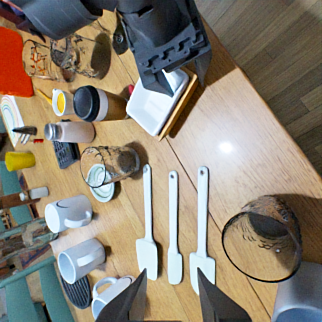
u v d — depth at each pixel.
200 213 0.360
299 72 0.846
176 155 0.385
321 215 0.263
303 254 0.281
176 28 0.225
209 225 0.360
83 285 0.636
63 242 0.704
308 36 0.815
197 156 0.357
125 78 0.432
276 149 0.283
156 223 0.435
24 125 0.768
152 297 0.473
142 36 0.220
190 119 0.355
